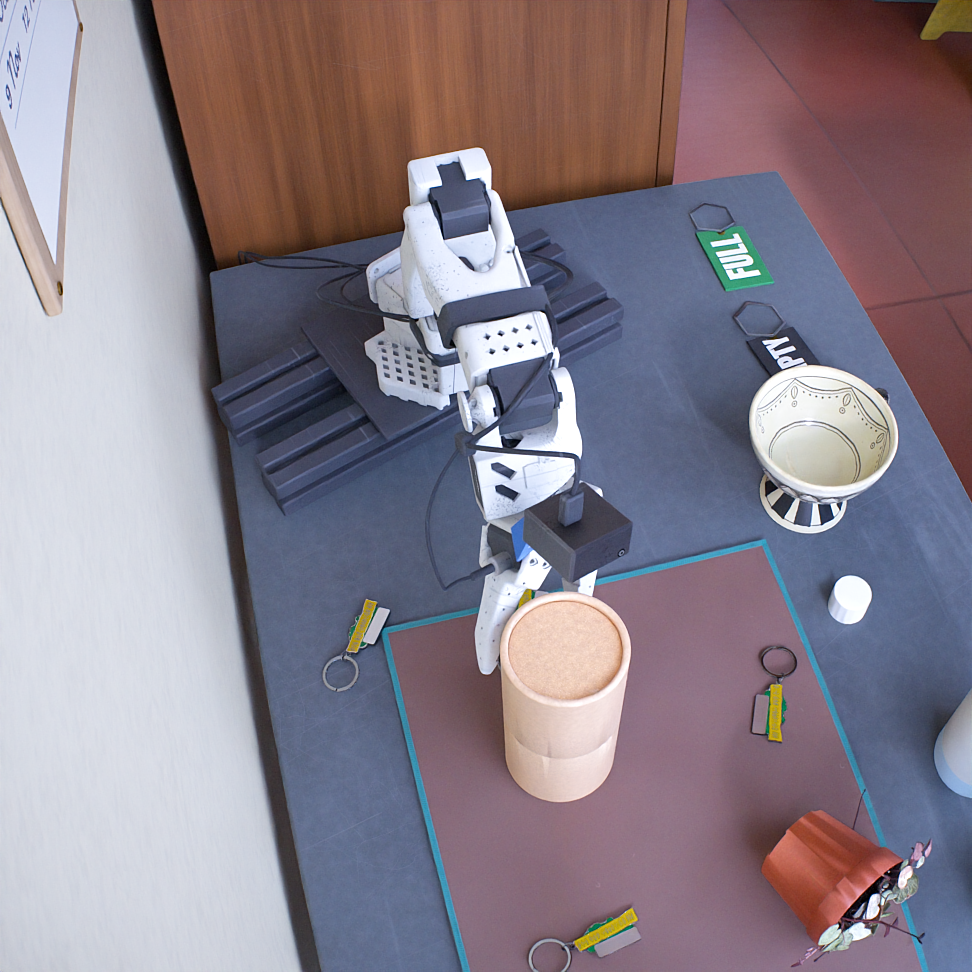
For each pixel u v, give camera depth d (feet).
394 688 2.720
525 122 3.559
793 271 3.491
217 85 3.158
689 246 3.559
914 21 9.193
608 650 2.194
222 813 2.000
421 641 2.790
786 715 2.643
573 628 2.224
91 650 1.369
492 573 2.261
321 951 2.368
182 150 3.886
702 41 8.841
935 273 7.251
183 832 1.628
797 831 2.286
